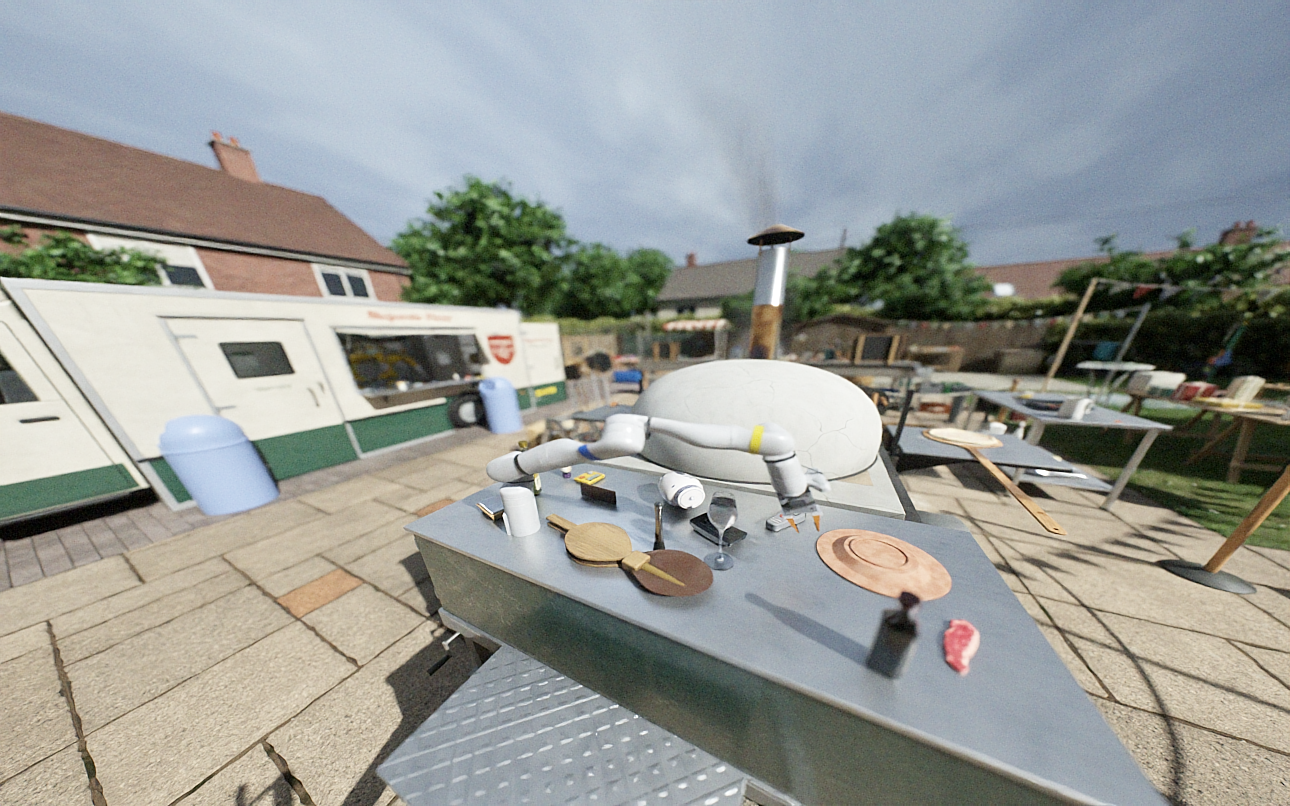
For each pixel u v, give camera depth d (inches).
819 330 392.88
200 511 112.52
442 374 248.08
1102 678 51.94
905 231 644.99
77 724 49.55
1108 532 87.97
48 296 89.08
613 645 31.50
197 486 105.33
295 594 73.94
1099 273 414.03
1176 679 51.49
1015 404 114.45
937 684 21.96
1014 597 28.79
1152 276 384.69
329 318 140.25
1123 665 53.82
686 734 31.70
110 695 53.44
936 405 221.65
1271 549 79.79
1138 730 45.20
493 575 37.20
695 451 53.44
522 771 25.26
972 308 462.26
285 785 41.97
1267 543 81.85
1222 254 354.69
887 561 32.27
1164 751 42.92
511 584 36.08
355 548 89.90
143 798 41.10
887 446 88.44
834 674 22.77
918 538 37.19
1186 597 66.68
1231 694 49.22
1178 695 49.29
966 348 395.49
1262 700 48.34
